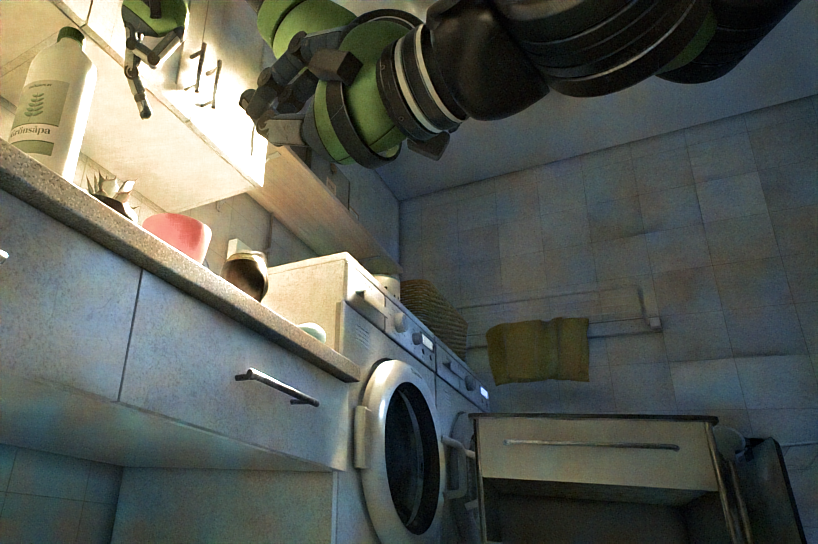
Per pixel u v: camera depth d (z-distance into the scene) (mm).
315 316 1295
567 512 1539
